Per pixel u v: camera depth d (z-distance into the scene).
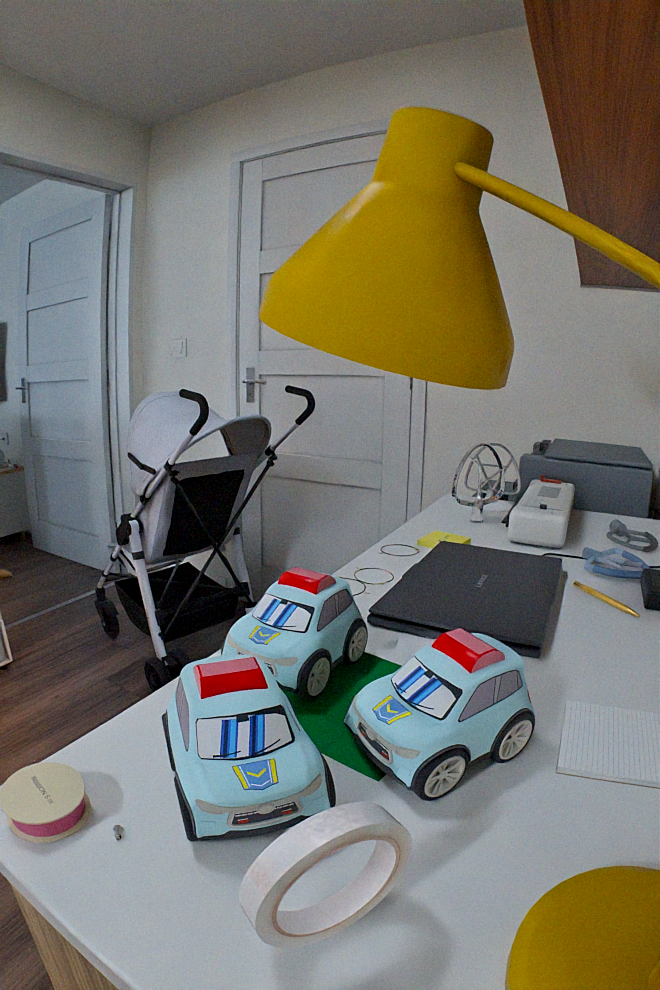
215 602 2.083
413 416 1.885
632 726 0.406
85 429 2.604
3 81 1.518
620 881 0.241
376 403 1.974
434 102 1.589
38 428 2.811
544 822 0.319
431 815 0.340
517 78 1.428
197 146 2.113
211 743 0.322
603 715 0.430
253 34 1.494
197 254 2.223
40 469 2.872
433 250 0.209
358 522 2.109
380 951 0.228
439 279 0.209
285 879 0.206
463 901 0.259
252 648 0.488
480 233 0.224
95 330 2.424
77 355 2.538
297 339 0.222
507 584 0.717
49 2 1.240
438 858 0.297
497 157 1.542
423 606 0.652
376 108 1.696
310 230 1.957
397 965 0.219
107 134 2.005
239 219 2.083
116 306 2.386
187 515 1.676
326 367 2.030
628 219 0.569
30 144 1.687
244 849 0.306
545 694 0.488
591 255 0.792
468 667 0.381
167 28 1.422
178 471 1.472
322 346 0.216
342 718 0.463
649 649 0.554
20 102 1.597
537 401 1.672
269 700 0.352
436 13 1.352
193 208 2.188
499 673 0.382
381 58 1.631
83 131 1.888
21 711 1.474
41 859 0.272
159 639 1.679
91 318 2.424
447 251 0.211
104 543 2.682
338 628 0.526
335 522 2.160
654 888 0.232
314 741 0.430
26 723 1.418
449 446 1.854
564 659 0.552
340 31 1.483
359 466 2.044
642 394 1.494
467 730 0.359
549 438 1.676
